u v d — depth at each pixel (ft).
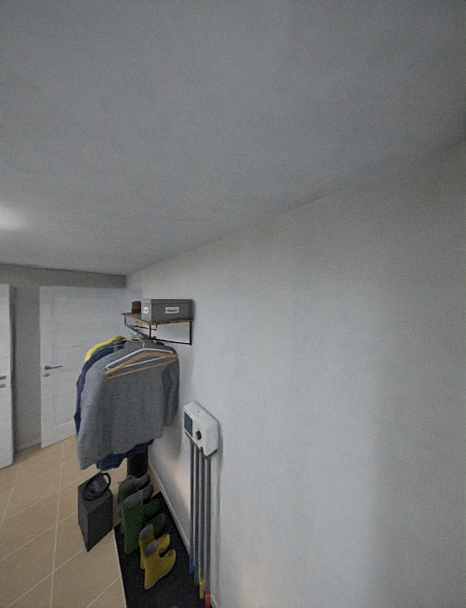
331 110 0.987
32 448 6.759
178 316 3.633
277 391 2.269
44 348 6.721
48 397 6.825
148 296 6.233
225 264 3.038
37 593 3.473
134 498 4.198
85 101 0.953
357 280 1.620
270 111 0.995
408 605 1.382
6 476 5.706
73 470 5.924
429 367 1.294
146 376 3.845
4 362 5.949
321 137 1.153
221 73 0.828
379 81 0.853
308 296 1.961
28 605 3.338
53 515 4.707
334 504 1.775
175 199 1.907
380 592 1.510
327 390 1.819
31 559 3.920
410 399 1.368
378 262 1.507
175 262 4.546
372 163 1.371
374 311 1.529
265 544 2.427
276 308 2.274
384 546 1.488
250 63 0.792
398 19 0.663
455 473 1.208
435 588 1.278
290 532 2.142
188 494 4.088
